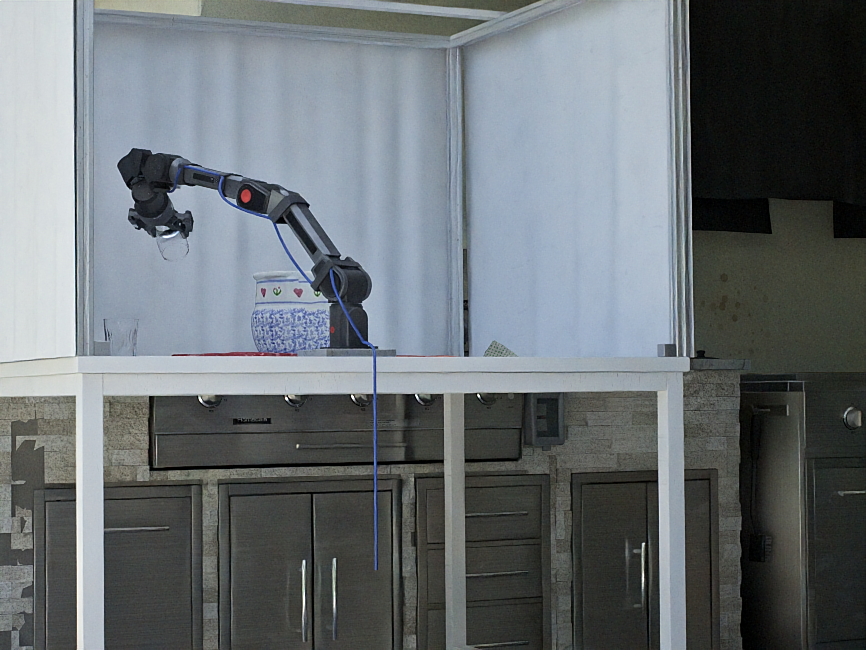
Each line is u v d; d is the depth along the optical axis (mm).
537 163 4490
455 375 3663
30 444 4458
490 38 4721
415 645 4901
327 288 3626
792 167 6118
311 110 4707
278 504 4732
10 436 4432
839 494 5432
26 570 4436
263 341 4247
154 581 4577
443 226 4850
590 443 5165
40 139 3494
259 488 4710
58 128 3389
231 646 4663
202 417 4624
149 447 4596
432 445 4912
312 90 4710
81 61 3363
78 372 3341
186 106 4570
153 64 4538
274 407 4709
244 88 4637
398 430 4924
